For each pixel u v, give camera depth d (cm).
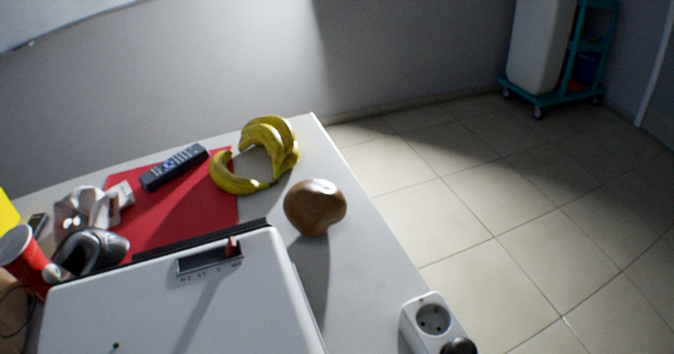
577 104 238.3
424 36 203.6
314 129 73.9
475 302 120.6
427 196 166.2
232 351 28.0
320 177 61.4
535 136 203.3
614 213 147.5
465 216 154.5
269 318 30.5
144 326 29.8
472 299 121.7
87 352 27.2
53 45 130.2
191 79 171.3
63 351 26.9
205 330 29.6
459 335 33.7
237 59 174.1
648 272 117.9
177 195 59.5
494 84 247.8
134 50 150.2
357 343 38.0
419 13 192.5
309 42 182.4
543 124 214.5
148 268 35.2
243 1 156.4
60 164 167.1
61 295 32.1
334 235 51.0
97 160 176.0
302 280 45.2
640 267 120.8
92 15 129.6
